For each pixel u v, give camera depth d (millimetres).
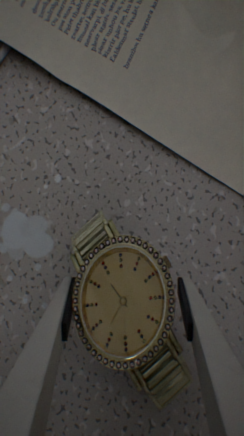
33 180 238
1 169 242
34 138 242
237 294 209
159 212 223
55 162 238
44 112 244
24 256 231
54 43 248
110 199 229
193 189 222
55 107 244
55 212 232
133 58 240
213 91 229
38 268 228
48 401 127
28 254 230
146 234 222
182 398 205
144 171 228
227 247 214
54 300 162
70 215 231
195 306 157
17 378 121
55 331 143
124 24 245
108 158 233
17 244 232
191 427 202
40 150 240
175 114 230
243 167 219
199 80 232
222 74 230
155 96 234
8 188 240
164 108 232
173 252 218
